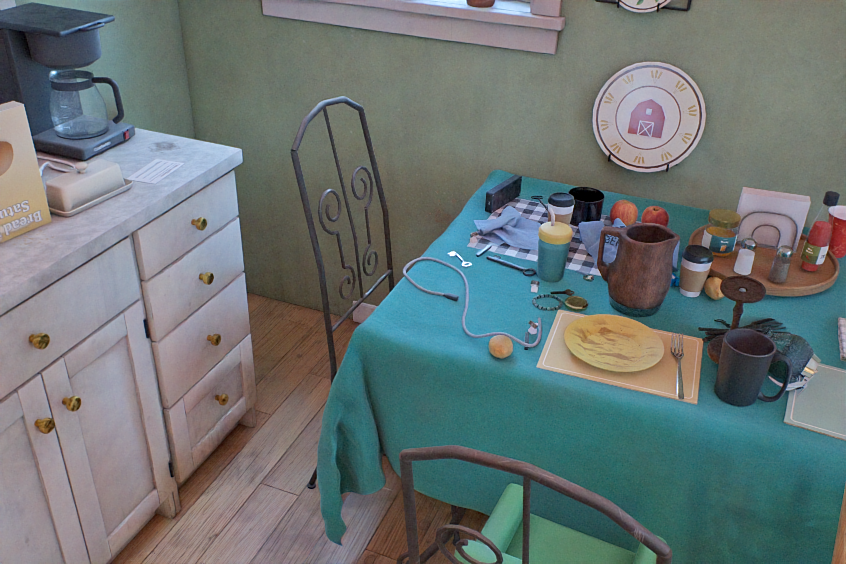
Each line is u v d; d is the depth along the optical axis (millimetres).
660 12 2154
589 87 2317
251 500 2288
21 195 1634
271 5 2558
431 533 2204
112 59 2487
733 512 1507
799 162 2200
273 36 2627
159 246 1876
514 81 2392
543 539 1513
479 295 1818
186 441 2164
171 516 2217
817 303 1828
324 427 1754
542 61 2333
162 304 1934
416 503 2293
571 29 2261
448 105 2508
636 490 1571
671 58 2198
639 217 2173
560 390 1534
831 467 1389
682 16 2139
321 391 2702
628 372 1585
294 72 2660
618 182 2417
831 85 2085
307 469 2395
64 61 1889
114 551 1978
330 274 3008
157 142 2095
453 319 1734
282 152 2830
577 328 1682
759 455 1430
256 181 2934
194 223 1967
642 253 1682
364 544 2167
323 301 1999
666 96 2226
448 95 2492
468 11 2305
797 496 1437
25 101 1962
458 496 1768
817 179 2204
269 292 3169
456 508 2143
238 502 2280
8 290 1484
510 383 1565
